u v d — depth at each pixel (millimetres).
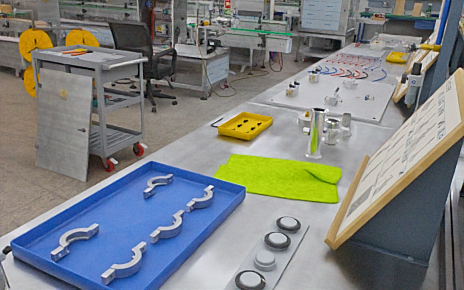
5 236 741
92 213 821
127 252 710
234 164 1079
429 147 644
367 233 761
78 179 2733
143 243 707
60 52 2970
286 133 1331
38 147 2866
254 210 868
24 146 3223
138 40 3928
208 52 4781
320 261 718
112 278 639
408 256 737
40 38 3856
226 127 1342
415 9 8631
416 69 1481
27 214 2320
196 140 1233
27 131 3530
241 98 4883
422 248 722
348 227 722
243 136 1252
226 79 5276
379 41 3324
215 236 773
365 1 9684
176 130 3735
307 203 907
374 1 9554
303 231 792
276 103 1633
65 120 2722
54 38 5248
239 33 4999
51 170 2839
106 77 2667
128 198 884
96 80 2580
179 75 5896
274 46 4875
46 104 2784
